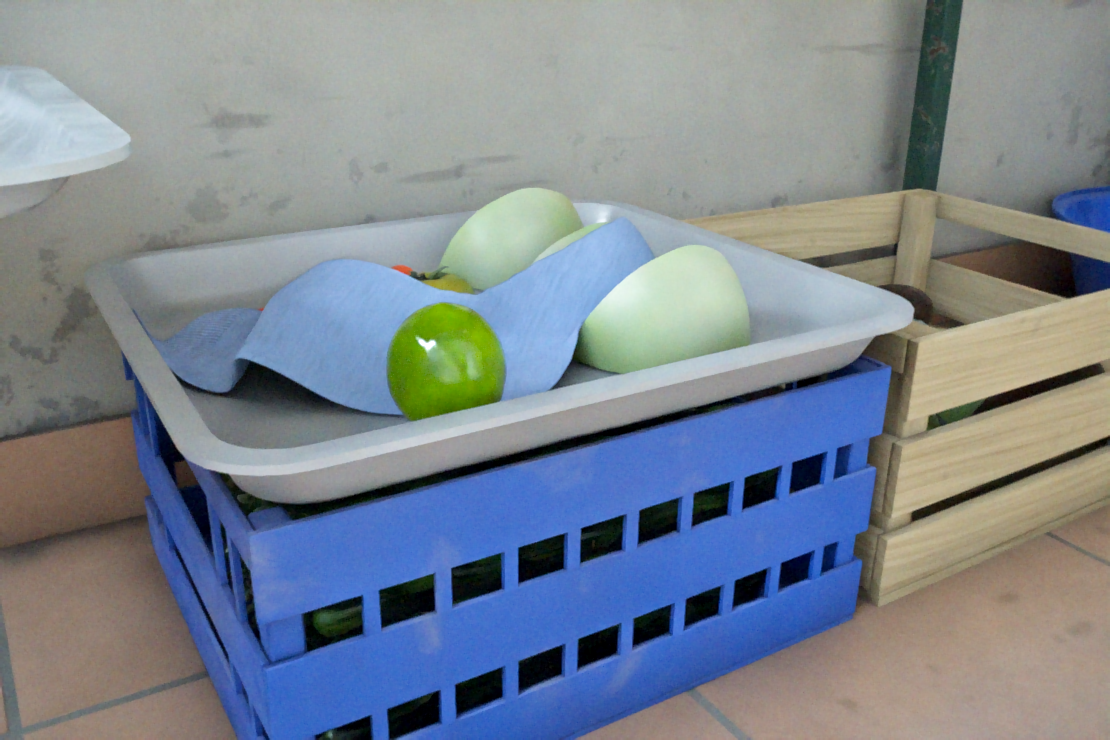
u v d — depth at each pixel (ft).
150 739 1.692
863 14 3.109
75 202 2.110
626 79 2.732
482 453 1.429
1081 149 3.957
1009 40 3.514
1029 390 2.367
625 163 2.821
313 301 1.673
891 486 1.982
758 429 1.701
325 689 1.403
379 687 1.453
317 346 1.638
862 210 3.067
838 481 1.867
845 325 1.701
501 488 1.451
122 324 1.660
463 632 1.503
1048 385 2.395
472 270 2.208
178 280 2.077
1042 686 1.847
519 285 1.915
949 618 2.045
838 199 3.028
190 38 2.124
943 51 3.120
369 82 2.362
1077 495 2.386
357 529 1.345
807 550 1.884
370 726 1.623
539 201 2.221
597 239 1.980
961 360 1.948
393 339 1.464
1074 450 2.726
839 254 3.405
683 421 1.604
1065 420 2.238
